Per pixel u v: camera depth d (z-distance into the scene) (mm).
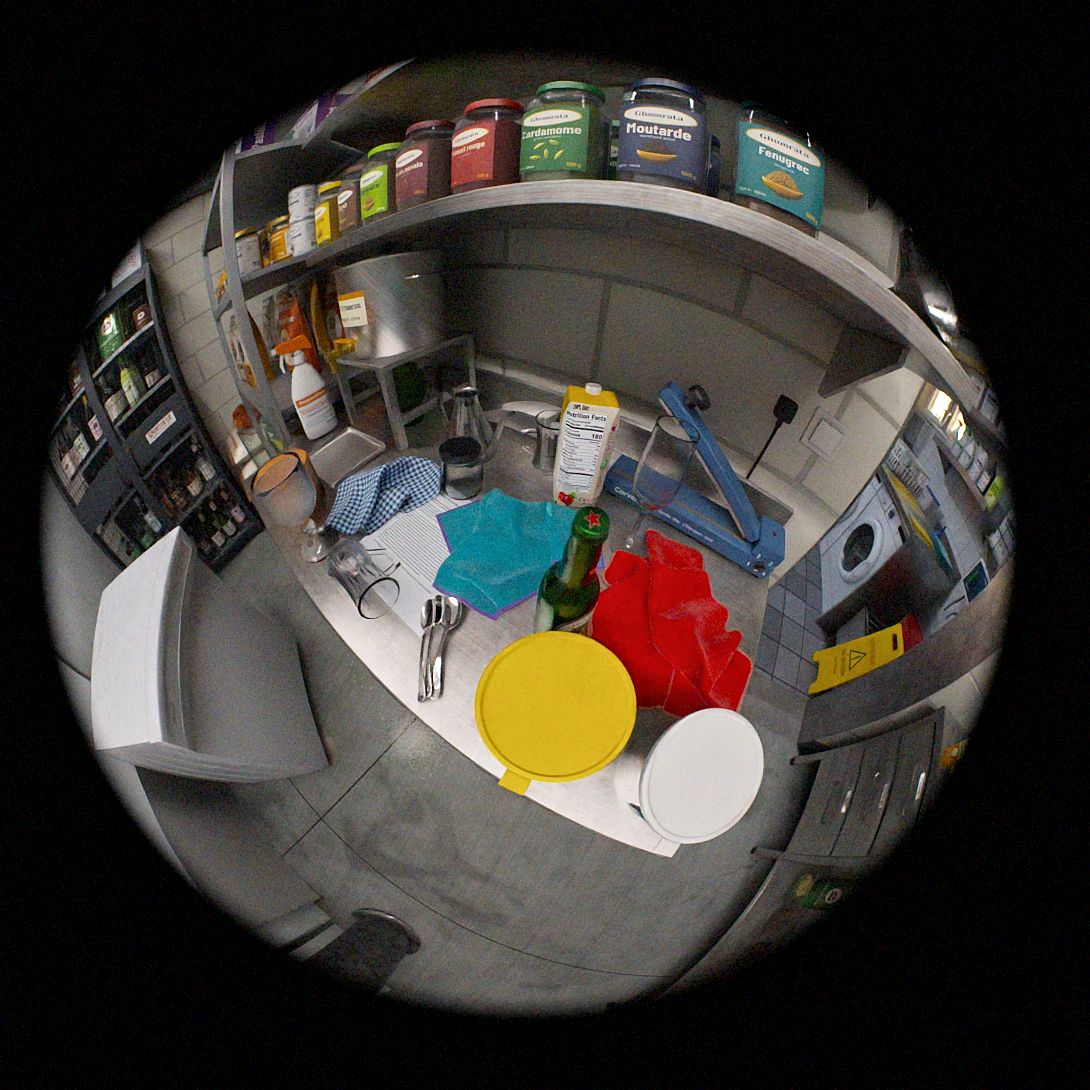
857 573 1016
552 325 515
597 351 507
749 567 422
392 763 878
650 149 85
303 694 910
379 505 479
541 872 621
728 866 508
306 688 1008
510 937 373
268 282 472
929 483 704
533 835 736
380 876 521
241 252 231
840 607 1093
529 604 397
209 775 361
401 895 474
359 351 458
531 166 143
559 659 248
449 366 716
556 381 606
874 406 221
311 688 1014
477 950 300
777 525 408
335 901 348
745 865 480
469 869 616
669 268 318
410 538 452
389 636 355
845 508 352
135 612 277
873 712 475
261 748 483
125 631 232
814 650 1157
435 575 415
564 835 735
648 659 348
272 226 282
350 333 432
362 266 319
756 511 482
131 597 293
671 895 471
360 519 434
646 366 471
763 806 677
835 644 1157
